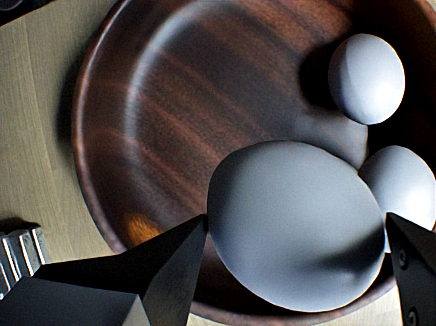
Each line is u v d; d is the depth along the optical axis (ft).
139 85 0.979
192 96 0.978
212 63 0.960
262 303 0.851
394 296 1.017
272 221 0.335
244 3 0.924
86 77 0.713
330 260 0.319
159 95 0.989
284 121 0.957
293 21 0.920
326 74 0.927
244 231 0.353
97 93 0.850
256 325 0.723
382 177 0.629
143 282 0.260
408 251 0.290
